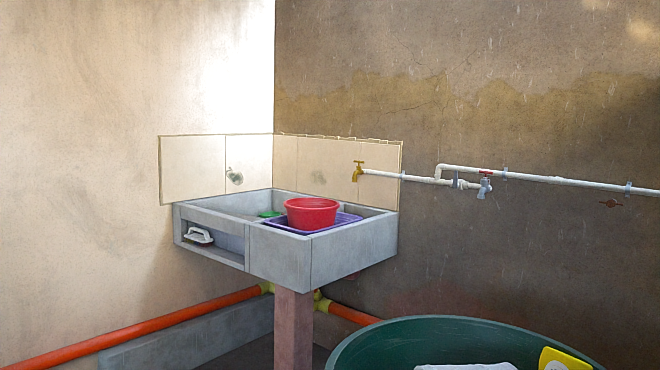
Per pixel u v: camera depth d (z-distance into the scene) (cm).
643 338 144.9
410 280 201.6
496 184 171.8
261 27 234.1
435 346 104.2
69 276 175.6
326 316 237.9
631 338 147.2
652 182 139.2
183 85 203.8
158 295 207.4
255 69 234.7
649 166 139.3
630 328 147.1
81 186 175.0
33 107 158.7
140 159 192.5
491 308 178.2
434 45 182.4
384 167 202.7
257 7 230.4
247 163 236.7
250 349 236.8
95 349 179.8
